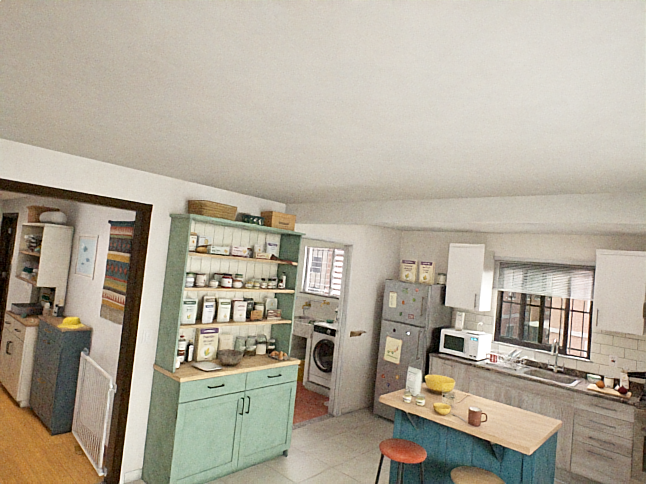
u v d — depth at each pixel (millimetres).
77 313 4400
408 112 1500
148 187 3253
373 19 960
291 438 4303
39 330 4369
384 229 5649
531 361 4654
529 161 1958
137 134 2162
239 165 2670
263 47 1137
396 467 3130
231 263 3823
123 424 3170
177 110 1725
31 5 1042
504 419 2819
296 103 1520
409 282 5095
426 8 901
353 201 3697
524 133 1597
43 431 3921
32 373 4463
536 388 4084
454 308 5342
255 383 3555
